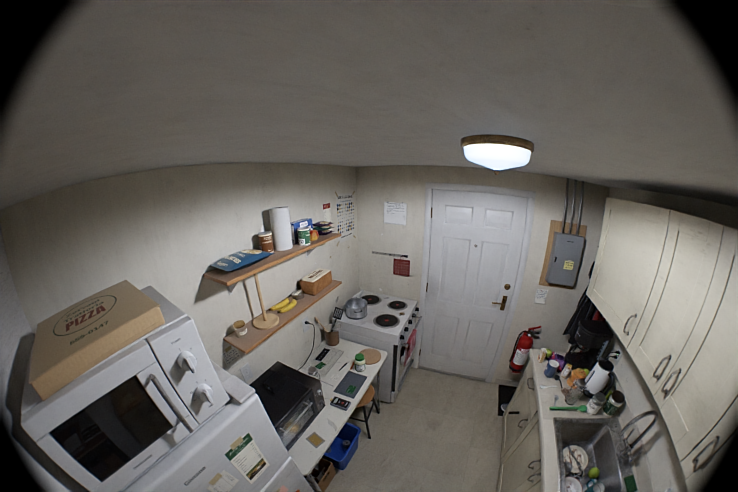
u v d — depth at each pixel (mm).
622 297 743
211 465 355
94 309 287
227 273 916
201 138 425
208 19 85
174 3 52
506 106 304
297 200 1458
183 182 755
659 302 461
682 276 342
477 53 165
